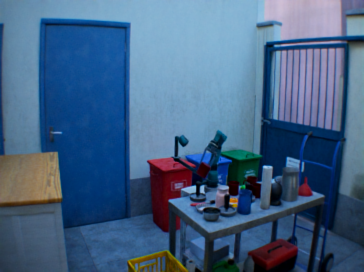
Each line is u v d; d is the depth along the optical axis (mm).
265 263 2125
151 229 3417
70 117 3166
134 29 3400
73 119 3186
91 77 3225
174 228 2029
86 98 3230
